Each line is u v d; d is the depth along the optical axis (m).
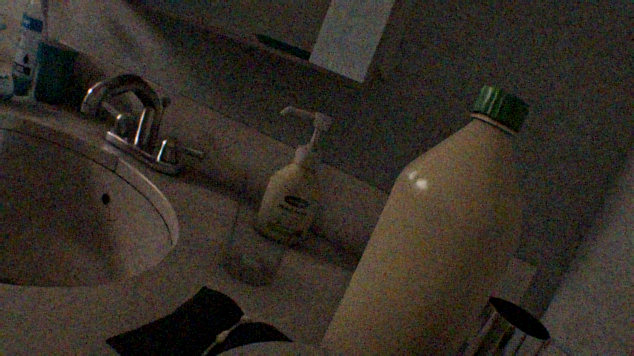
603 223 0.414
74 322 0.216
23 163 0.499
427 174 0.214
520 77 0.451
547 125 0.448
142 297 0.270
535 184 0.462
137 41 0.623
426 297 0.207
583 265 0.423
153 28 0.610
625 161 0.413
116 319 0.237
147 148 0.539
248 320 0.244
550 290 0.471
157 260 0.431
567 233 0.455
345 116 0.530
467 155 0.204
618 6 0.399
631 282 0.322
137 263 0.467
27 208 0.506
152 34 0.612
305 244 0.496
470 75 0.471
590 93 0.425
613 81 0.413
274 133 0.566
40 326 0.200
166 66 0.610
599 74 0.418
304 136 0.552
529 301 0.482
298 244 0.482
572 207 0.450
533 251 0.473
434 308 0.206
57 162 0.515
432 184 0.208
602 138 0.427
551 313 0.451
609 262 0.371
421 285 0.208
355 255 0.529
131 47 0.629
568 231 0.455
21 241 0.479
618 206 0.395
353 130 0.529
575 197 0.447
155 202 0.466
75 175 0.519
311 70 0.536
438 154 0.217
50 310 0.215
